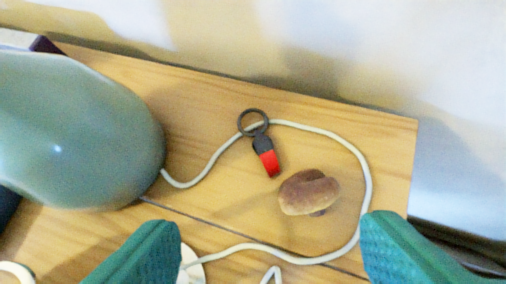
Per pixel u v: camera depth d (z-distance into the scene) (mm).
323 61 275
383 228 79
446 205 546
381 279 82
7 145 164
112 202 238
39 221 274
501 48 198
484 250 751
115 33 357
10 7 385
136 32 338
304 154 268
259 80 348
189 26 293
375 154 259
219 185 266
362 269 223
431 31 204
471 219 574
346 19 219
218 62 340
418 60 233
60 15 361
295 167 264
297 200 210
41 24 402
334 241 233
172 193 269
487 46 200
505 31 185
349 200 245
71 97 181
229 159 276
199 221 255
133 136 223
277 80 334
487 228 594
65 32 401
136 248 76
